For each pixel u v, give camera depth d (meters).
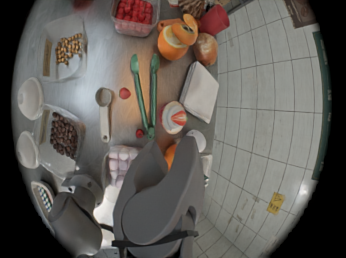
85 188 0.148
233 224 0.528
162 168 0.147
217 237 0.558
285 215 0.190
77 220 0.071
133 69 0.201
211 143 0.362
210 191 0.888
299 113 0.290
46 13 0.091
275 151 0.416
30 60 0.085
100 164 0.191
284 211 0.211
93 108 0.187
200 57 0.295
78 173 0.160
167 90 0.273
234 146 0.744
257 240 0.270
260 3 0.471
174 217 0.052
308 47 0.198
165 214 0.054
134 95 0.233
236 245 0.396
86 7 0.157
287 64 0.365
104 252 0.661
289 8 0.255
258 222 0.346
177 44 0.206
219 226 0.646
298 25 0.230
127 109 0.225
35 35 0.083
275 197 0.316
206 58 0.289
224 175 0.780
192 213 0.089
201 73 0.287
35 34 0.083
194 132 0.269
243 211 0.500
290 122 0.345
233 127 0.780
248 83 0.671
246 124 0.667
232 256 0.315
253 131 0.603
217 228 0.657
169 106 0.230
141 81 0.240
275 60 0.448
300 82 0.285
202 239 0.571
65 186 0.120
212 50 0.276
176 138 0.288
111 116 0.208
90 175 0.175
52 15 0.106
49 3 0.089
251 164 0.568
